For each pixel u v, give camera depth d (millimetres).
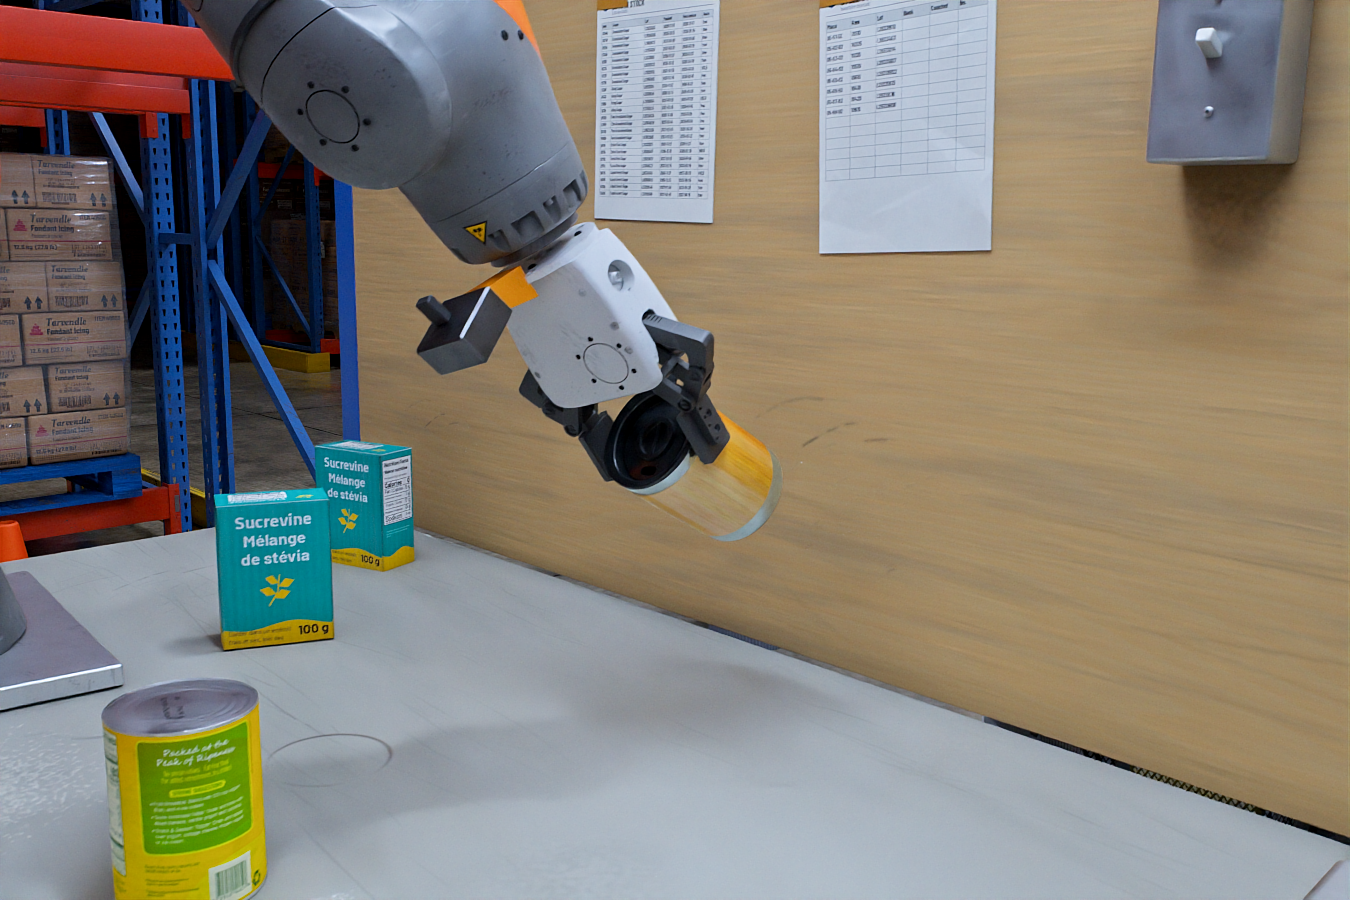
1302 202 702
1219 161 690
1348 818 723
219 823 624
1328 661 721
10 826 718
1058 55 796
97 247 4154
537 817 739
